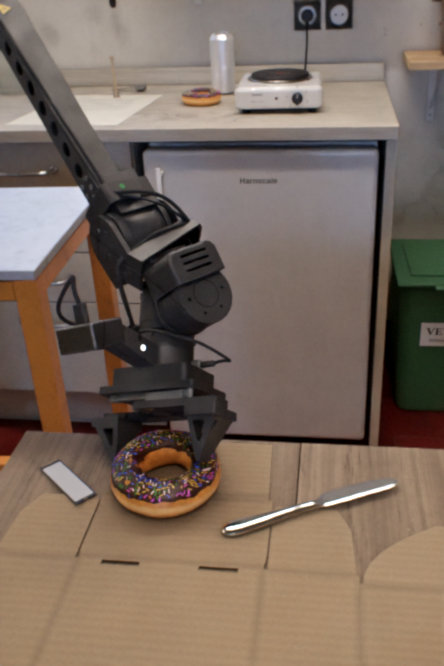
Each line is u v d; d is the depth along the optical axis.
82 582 0.576
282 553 0.595
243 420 1.972
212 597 0.558
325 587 0.562
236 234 1.718
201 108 1.800
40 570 0.589
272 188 1.653
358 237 1.683
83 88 2.142
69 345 0.602
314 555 0.592
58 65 2.164
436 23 1.984
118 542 0.614
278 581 0.569
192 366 0.668
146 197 0.712
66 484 0.683
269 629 0.529
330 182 1.630
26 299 1.031
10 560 0.600
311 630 0.527
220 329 1.846
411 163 2.172
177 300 0.639
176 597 0.559
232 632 0.528
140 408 0.660
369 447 0.721
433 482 0.671
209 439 0.644
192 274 0.639
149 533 0.622
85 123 0.737
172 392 0.651
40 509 0.654
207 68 2.101
